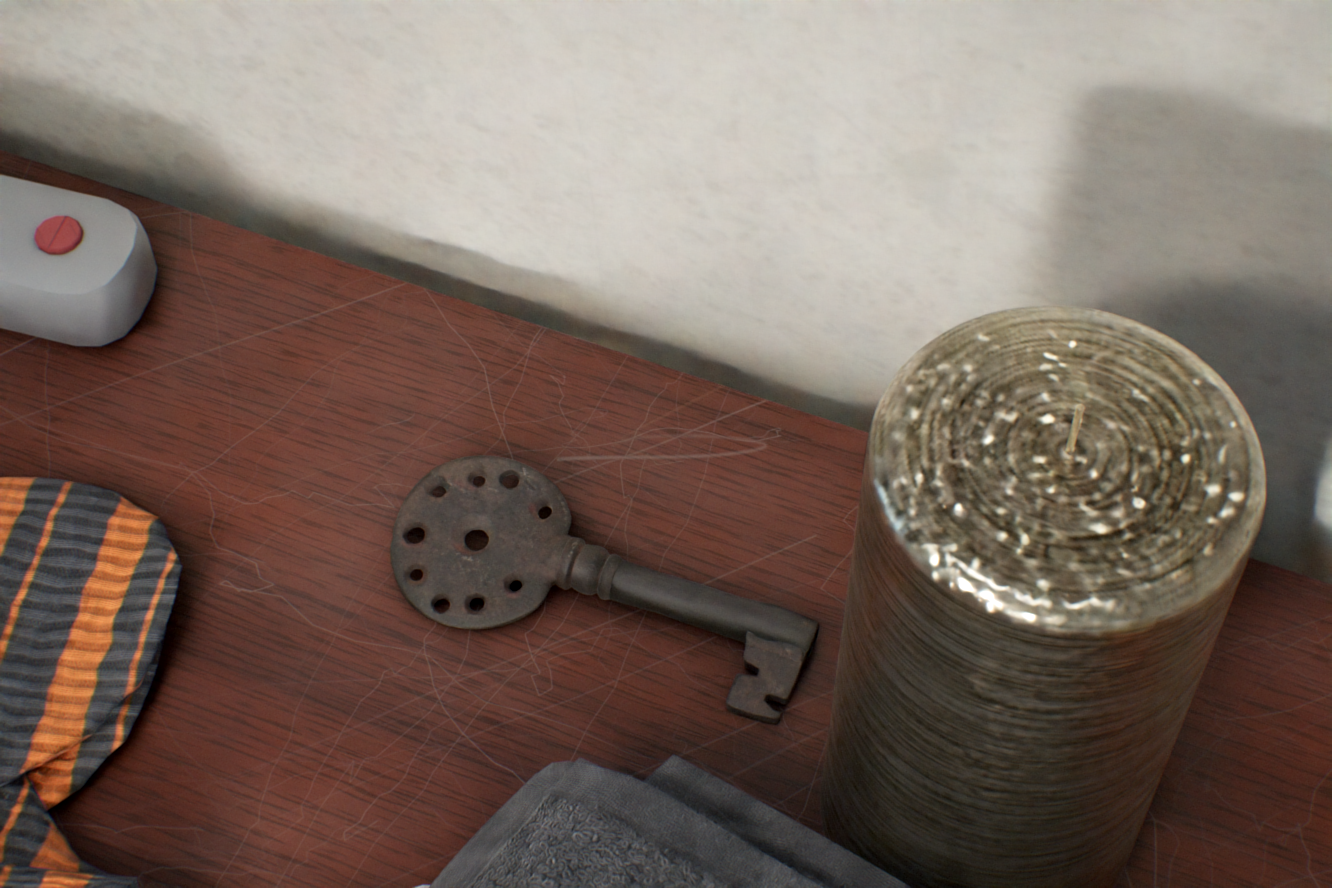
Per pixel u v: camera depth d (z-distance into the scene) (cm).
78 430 59.5
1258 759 54.4
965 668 42.0
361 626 56.3
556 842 49.0
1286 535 59.7
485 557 56.6
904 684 44.0
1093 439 41.8
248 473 58.8
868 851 50.4
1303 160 49.3
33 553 56.6
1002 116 51.7
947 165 53.7
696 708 55.1
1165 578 40.2
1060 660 40.8
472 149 60.1
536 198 60.7
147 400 60.0
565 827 49.3
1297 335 53.7
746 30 52.7
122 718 54.3
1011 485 41.3
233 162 64.7
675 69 54.7
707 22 53.0
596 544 57.6
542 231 61.7
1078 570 40.3
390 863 52.9
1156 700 43.1
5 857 51.5
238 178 65.3
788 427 59.6
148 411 59.8
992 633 40.7
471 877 49.2
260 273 62.3
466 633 56.2
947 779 45.6
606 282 62.4
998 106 51.5
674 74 54.8
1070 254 54.5
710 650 56.0
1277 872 52.8
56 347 61.0
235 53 60.7
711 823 49.2
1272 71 47.7
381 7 57.0
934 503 41.1
